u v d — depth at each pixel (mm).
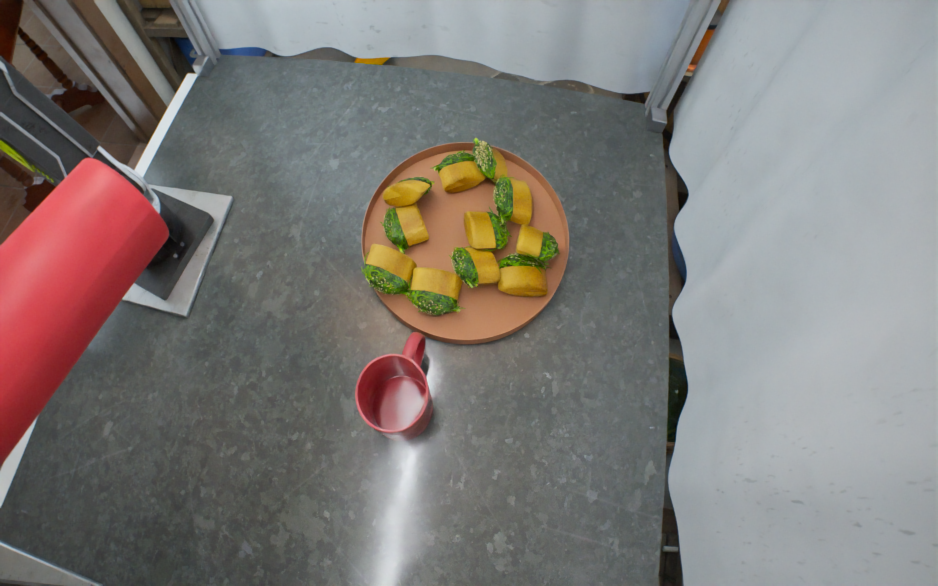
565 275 632
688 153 659
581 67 749
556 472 533
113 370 592
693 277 593
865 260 289
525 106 754
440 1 704
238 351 601
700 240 590
